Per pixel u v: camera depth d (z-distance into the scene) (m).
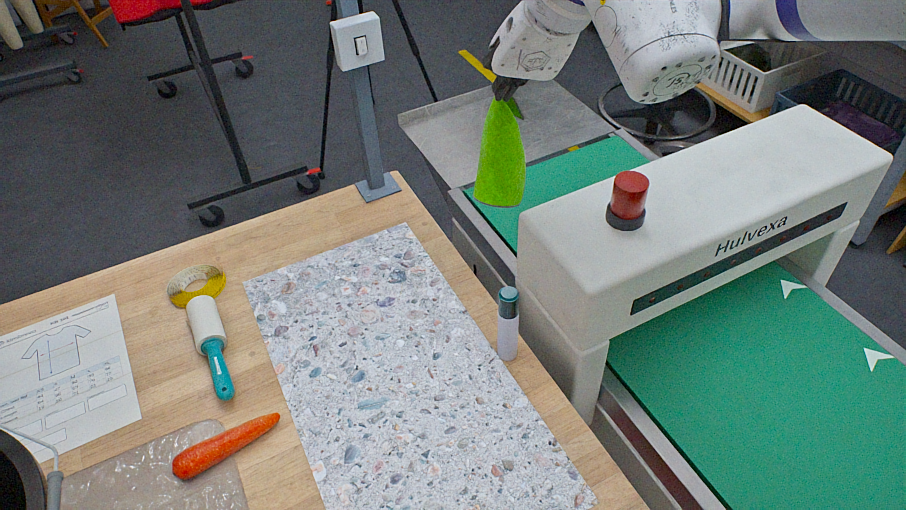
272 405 0.975
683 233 0.960
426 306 1.101
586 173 1.504
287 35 3.872
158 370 1.032
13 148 3.131
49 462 0.923
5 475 0.692
